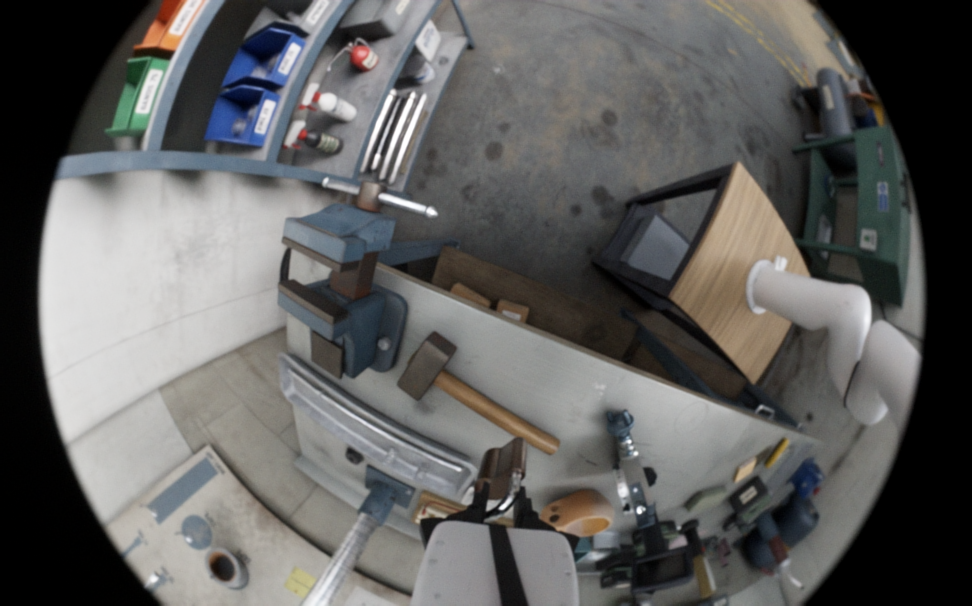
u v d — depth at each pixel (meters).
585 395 0.331
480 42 0.929
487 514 0.178
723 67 0.610
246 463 0.428
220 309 0.663
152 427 0.233
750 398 0.934
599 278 1.135
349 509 0.495
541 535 0.124
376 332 0.343
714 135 0.796
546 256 1.163
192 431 0.362
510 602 0.058
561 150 1.027
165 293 0.383
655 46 0.720
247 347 0.833
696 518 0.359
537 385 0.342
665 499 0.356
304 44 0.301
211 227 0.527
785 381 0.790
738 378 0.856
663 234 0.804
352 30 0.507
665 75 0.772
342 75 0.644
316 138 0.584
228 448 0.423
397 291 0.349
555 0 0.750
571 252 1.135
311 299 0.231
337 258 0.203
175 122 0.213
